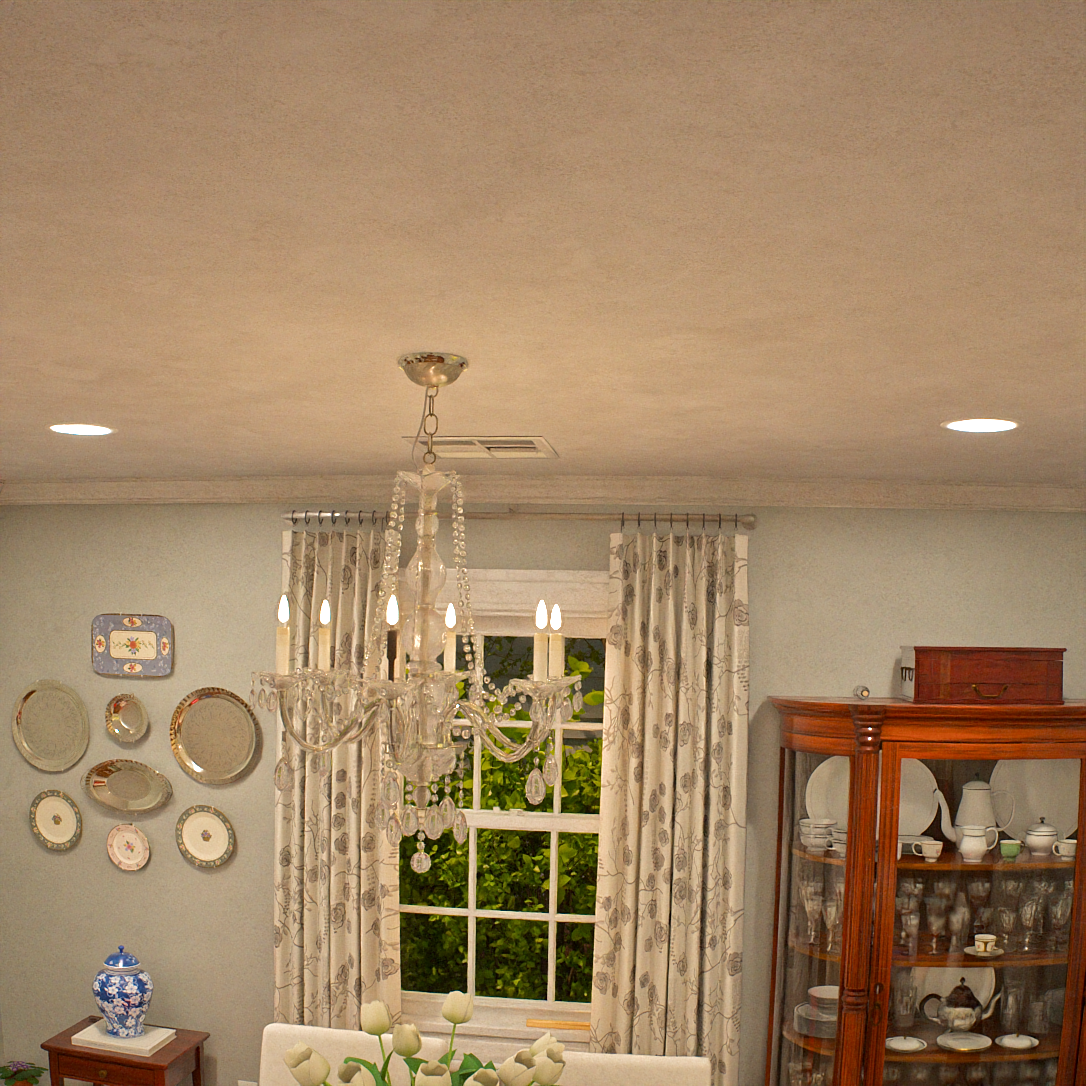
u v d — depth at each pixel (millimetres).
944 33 874
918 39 889
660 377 2242
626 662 3596
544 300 1731
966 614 3575
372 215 1366
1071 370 2017
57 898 3890
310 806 3642
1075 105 978
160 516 3901
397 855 3643
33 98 1000
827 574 3632
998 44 882
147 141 1122
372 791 3652
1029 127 1037
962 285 1564
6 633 3956
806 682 3625
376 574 3697
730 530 3674
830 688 3615
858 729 3172
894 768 3171
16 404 2531
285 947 3648
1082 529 3541
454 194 1297
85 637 3916
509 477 3690
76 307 1743
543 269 1578
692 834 3519
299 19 886
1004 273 1496
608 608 3606
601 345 2002
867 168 1177
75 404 2545
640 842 3590
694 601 3589
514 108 1066
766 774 3626
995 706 3077
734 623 3521
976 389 2226
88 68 949
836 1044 3184
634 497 3699
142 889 3852
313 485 3797
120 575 3910
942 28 866
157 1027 3682
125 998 3516
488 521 3765
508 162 1201
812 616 3632
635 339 1954
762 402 2451
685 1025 3488
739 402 2459
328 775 3642
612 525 3718
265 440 3067
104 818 3880
